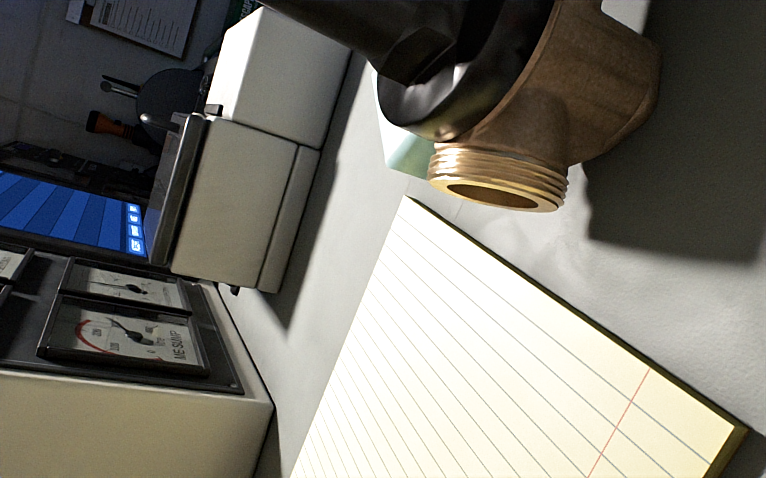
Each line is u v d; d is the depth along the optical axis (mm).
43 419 378
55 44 1786
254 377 485
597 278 198
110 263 674
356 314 341
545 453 191
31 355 394
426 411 256
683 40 189
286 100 464
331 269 412
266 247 488
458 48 158
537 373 202
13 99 1778
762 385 144
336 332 379
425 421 255
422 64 170
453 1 156
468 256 255
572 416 184
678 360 165
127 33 1817
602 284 196
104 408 392
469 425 228
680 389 155
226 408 428
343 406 329
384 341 304
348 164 429
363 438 300
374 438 290
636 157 195
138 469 412
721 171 167
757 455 141
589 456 175
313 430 357
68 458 391
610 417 172
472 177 174
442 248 275
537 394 200
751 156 160
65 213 812
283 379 446
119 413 397
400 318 295
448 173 179
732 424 142
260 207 477
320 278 426
